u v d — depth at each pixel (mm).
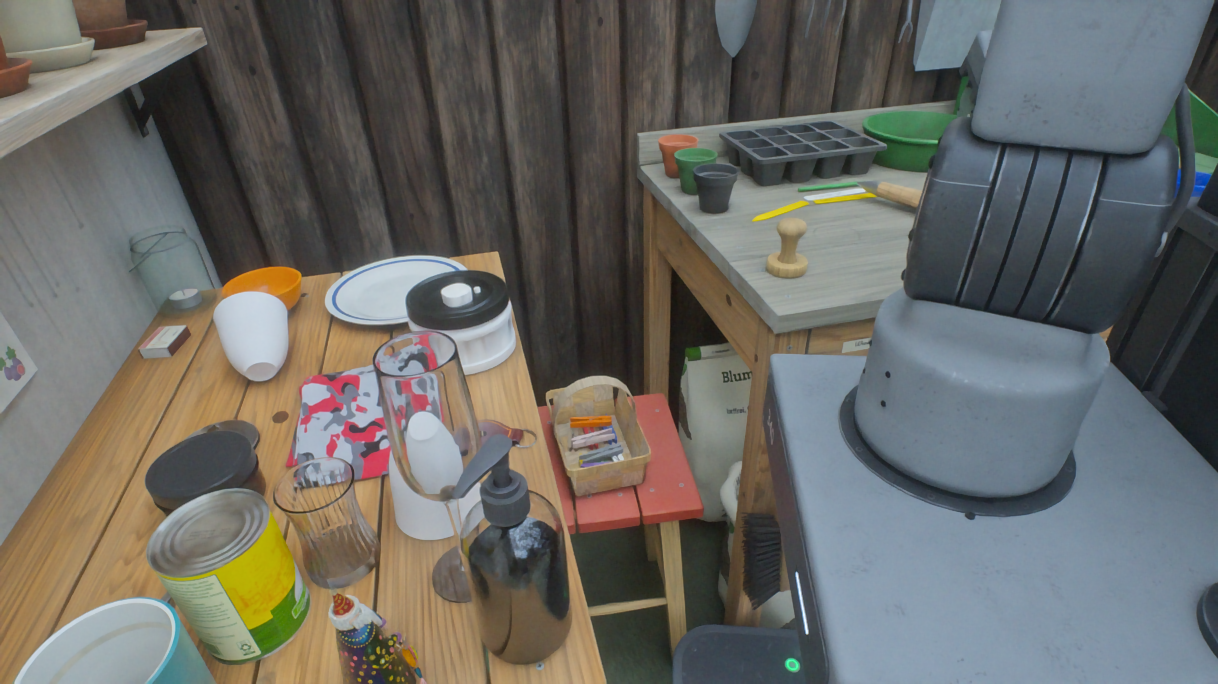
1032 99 328
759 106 1188
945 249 358
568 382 1429
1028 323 367
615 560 1422
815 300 746
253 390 742
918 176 1078
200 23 922
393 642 414
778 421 513
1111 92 311
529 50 1044
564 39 1055
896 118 1218
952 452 405
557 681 445
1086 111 319
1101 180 327
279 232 1106
